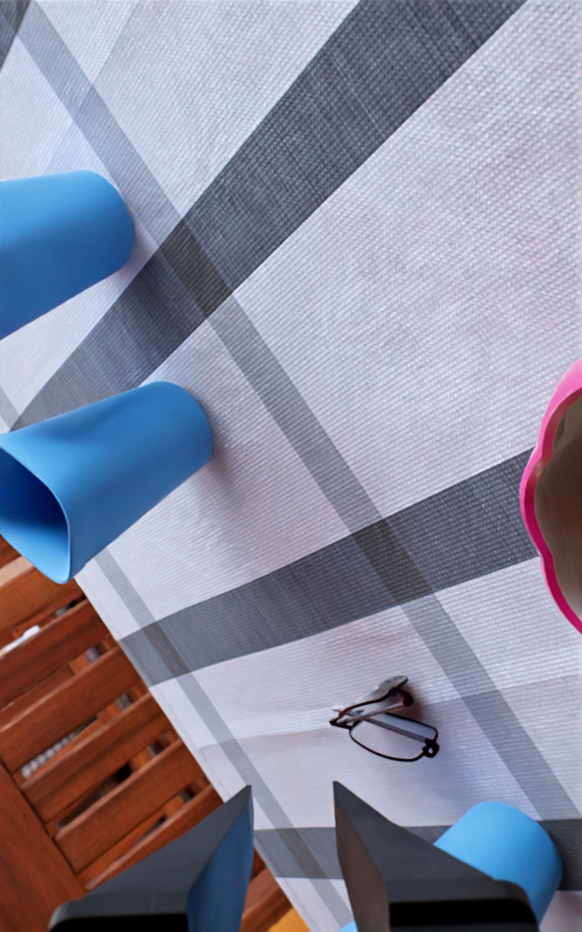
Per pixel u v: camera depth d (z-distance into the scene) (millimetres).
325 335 392
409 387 374
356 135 337
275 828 624
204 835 225
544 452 272
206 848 216
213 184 396
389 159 333
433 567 411
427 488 392
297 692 530
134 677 937
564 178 293
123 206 433
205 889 204
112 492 419
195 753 654
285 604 499
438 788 482
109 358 506
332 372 399
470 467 371
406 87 315
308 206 367
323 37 328
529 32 280
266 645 530
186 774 938
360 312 373
